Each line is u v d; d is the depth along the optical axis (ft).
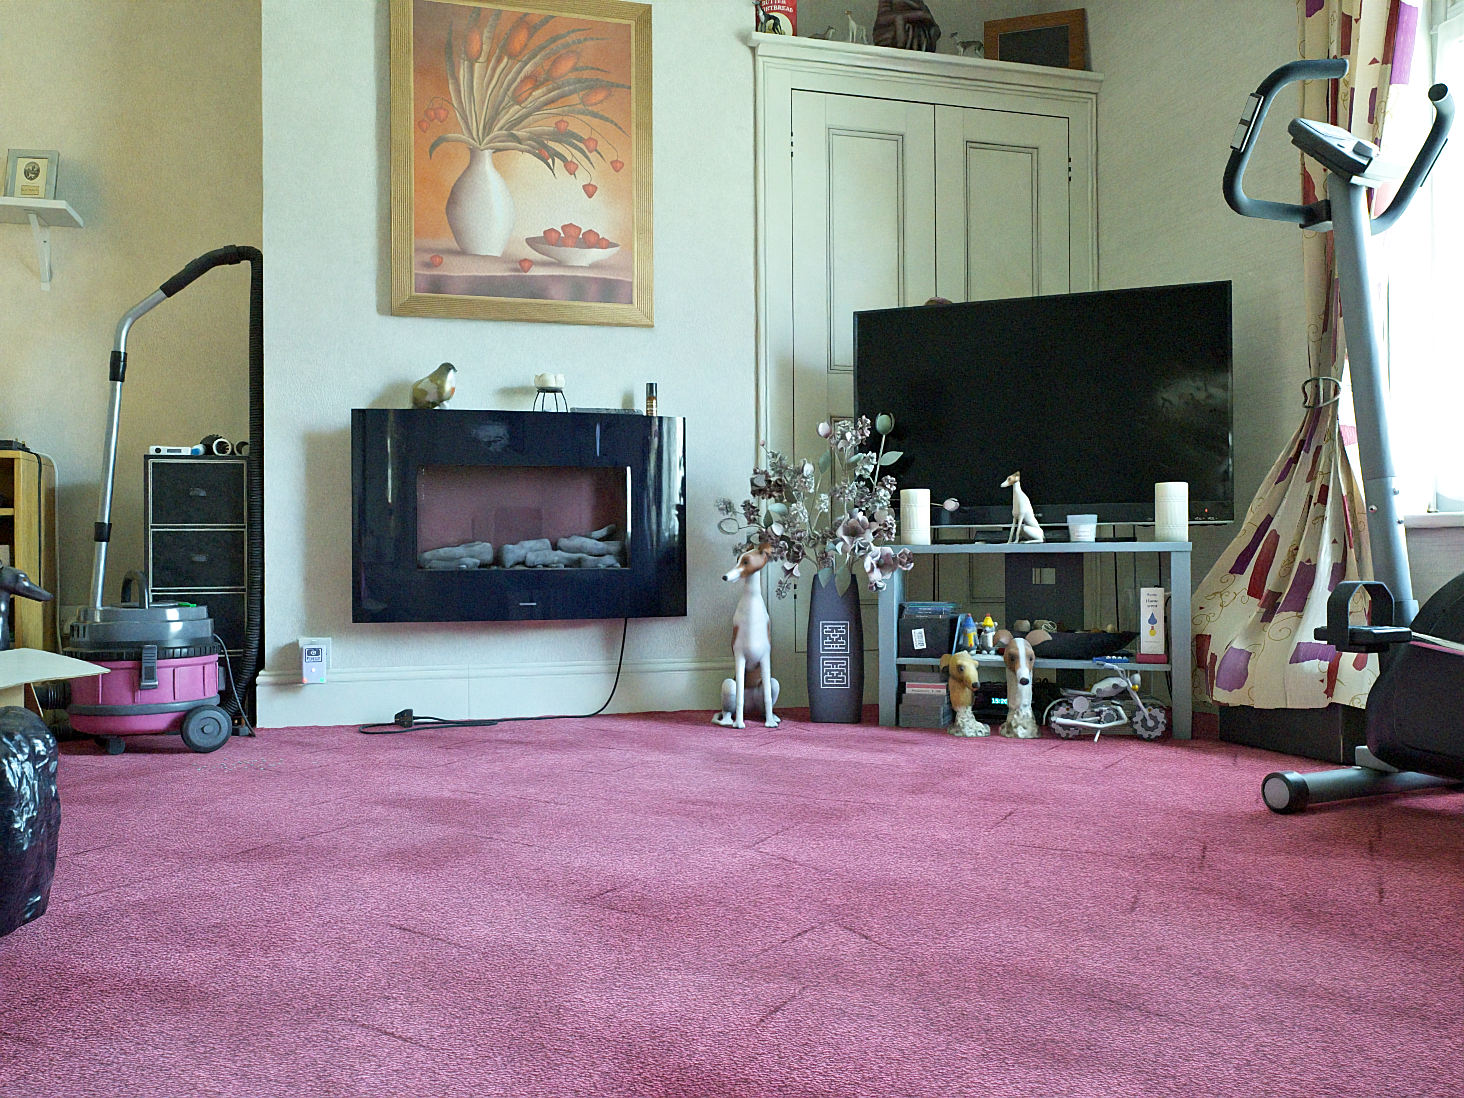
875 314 11.334
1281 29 10.376
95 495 11.450
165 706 9.341
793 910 5.097
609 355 11.638
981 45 12.784
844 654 10.888
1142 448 10.472
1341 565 9.019
